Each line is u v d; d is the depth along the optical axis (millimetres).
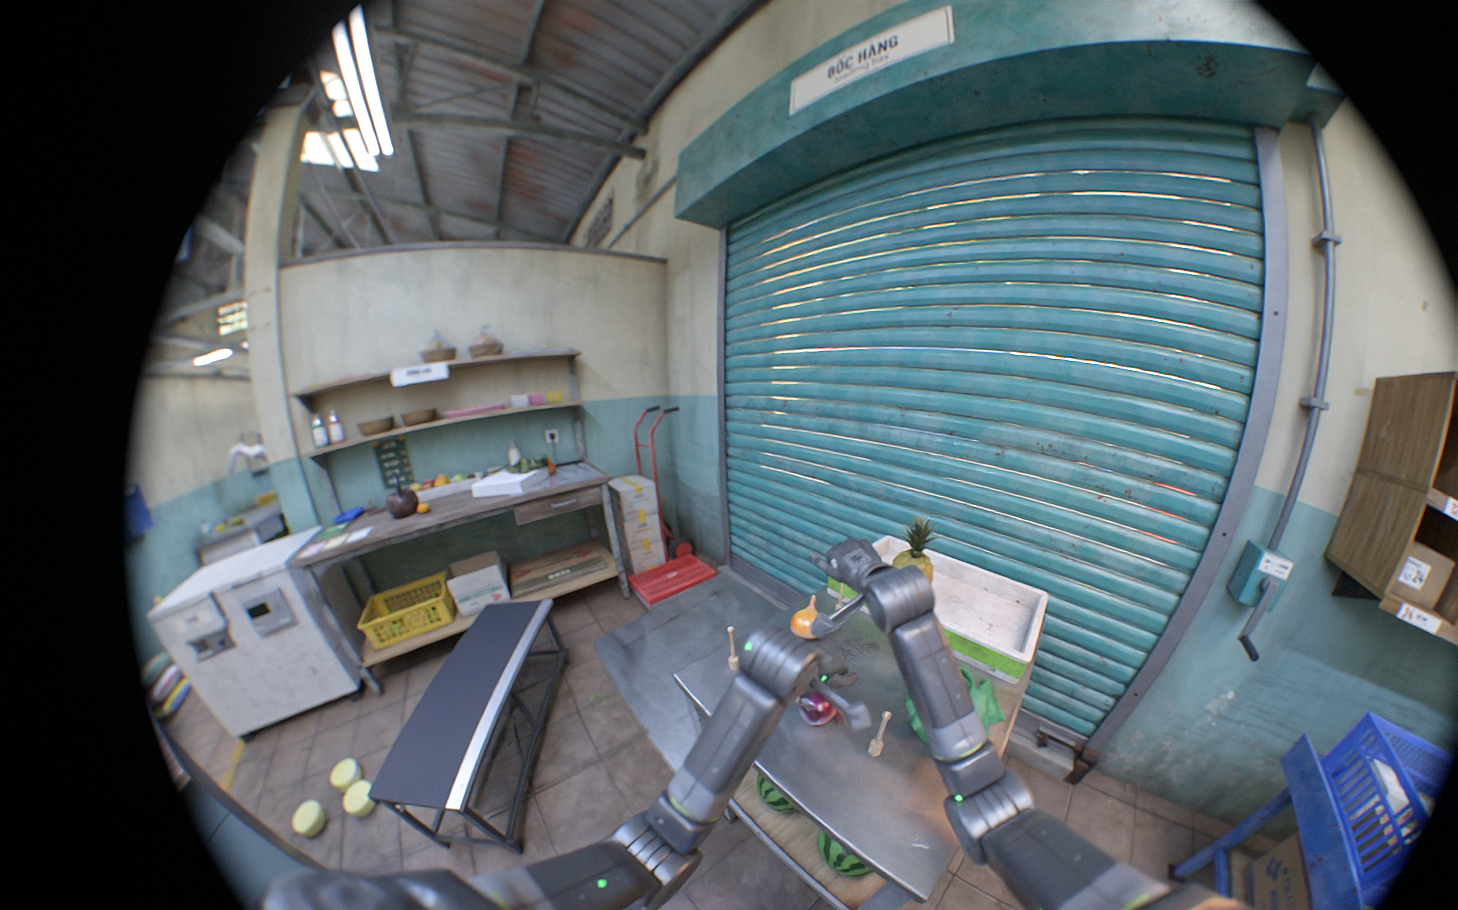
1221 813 551
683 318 2062
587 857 189
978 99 492
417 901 54
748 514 2005
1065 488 870
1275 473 448
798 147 826
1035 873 164
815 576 1746
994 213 737
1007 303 825
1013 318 825
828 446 1454
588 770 964
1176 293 501
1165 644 702
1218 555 567
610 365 2053
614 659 1516
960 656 679
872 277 1081
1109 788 864
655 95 1445
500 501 1283
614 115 1552
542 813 762
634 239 2329
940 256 898
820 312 1284
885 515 1353
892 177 884
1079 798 864
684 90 1406
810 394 1441
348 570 1022
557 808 797
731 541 2223
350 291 683
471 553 1658
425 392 1218
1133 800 785
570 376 1858
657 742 1135
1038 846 190
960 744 317
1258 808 437
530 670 1347
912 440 1180
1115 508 774
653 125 1754
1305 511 392
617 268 1820
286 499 651
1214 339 468
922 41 399
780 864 766
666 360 2352
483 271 1223
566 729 1103
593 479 1630
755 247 1400
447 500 1259
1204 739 643
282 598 492
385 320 904
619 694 1329
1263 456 467
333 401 801
